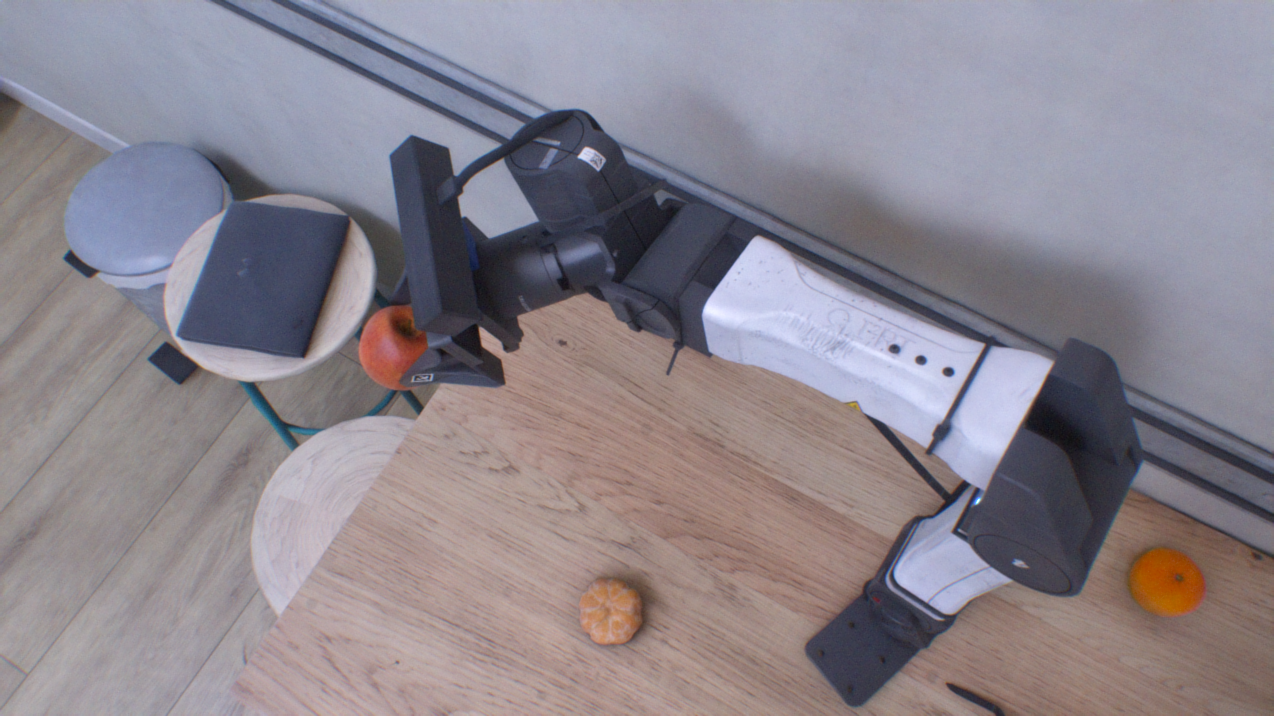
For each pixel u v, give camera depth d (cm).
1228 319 65.4
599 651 83.7
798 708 81.7
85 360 176.0
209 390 173.5
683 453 91.5
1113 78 54.1
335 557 87.2
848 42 62.5
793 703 81.9
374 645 83.9
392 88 100.6
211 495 165.1
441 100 97.5
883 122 67.1
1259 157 53.3
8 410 171.8
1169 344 70.9
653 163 86.7
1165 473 84.0
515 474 90.6
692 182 85.8
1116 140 57.6
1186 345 70.0
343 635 84.3
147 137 173.9
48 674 152.5
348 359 176.1
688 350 96.2
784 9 63.1
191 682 152.0
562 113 54.2
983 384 46.1
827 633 83.4
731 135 78.0
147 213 140.7
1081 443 48.6
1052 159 61.6
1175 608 81.4
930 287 81.2
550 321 97.6
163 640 154.7
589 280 59.3
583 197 52.8
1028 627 84.6
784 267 52.0
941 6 56.2
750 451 91.6
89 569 159.6
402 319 67.7
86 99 174.2
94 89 165.9
